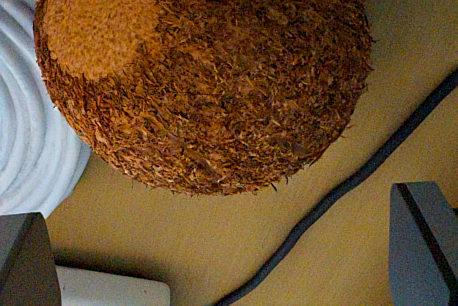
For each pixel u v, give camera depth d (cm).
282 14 19.9
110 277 43.7
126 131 21.3
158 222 41.3
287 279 44.5
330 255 42.4
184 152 22.0
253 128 21.4
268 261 42.7
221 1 19.0
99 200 40.3
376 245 41.4
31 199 32.2
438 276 9.6
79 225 42.0
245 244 42.3
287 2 20.0
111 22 19.5
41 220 13.1
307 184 38.1
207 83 19.8
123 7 19.3
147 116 20.6
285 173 24.5
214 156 22.2
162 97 19.9
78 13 20.1
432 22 29.6
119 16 19.4
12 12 24.9
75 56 20.3
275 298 46.1
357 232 40.7
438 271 9.5
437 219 10.6
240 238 41.9
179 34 19.0
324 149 24.3
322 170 37.2
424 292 10.4
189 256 43.5
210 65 19.5
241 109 20.7
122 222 41.5
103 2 19.6
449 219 10.6
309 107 21.7
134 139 21.5
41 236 13.0
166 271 44.7
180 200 39.8
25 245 12.0
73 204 40.6
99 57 19.9
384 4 29.2
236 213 40.3
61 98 21.9
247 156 22.4
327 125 23.3
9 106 28.2
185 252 43.2
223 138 21.5
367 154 36.1
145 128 20.9
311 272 43.8
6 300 10.9
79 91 20.8
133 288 43.5
